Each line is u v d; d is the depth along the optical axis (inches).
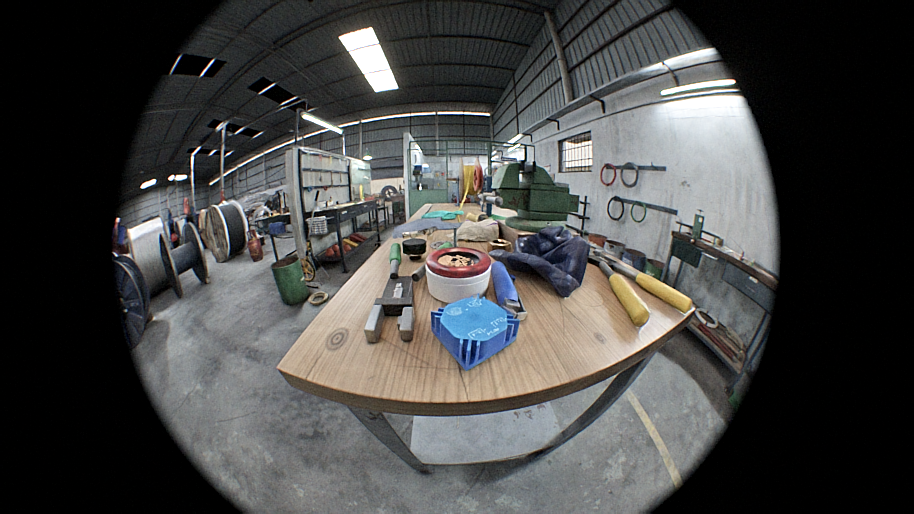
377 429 7.77
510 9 79.64
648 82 30.29
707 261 23.37
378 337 6.71
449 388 4.75
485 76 222.27
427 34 129.48
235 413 11.90
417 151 245.23
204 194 328.76
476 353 5.15
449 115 359.21
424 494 11.51
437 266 9.00
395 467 16.04
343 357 5.59
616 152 73.47
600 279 10.40
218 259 92.07
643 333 5.00
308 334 6.38
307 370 4.64
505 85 243.54
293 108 223.22
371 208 124.75
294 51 94.26
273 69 103.49
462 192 50.91
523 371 5.11
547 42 101.24
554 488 9.03
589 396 24.91
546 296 9.32
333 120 327.71
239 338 33.49
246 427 10.90
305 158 75.92
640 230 64.88
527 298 9.32
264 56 71.66
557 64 105.47
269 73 106.04
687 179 30.48
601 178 88.13
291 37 69.14
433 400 4.33
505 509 7.67
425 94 283.73
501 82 234.68
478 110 353.97
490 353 5.60
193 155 128.21
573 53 79.26
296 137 67.12
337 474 11.86
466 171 50.50
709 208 21.01
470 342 5.20
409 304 8.02
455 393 4.57
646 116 42.66
